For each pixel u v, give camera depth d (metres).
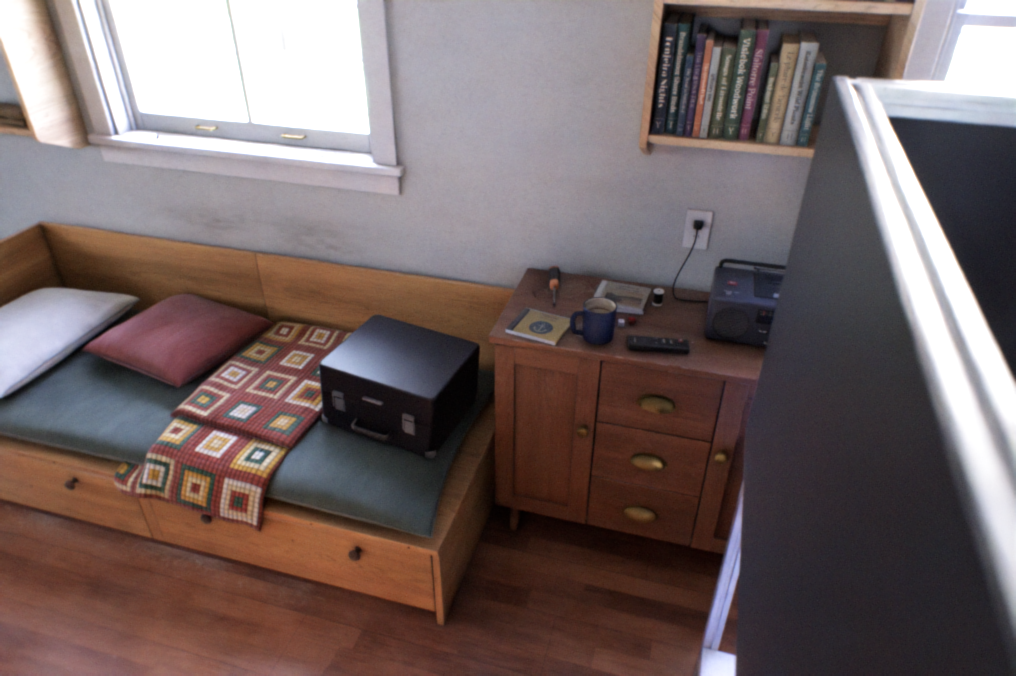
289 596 2.070
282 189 2.299
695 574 2.139
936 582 0.346
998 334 1.144
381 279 2.332
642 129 1.667
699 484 1.926
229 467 1.943
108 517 2.191
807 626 0.596
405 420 1.934
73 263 2.699
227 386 2.191
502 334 1.858
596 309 1.846
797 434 0.802
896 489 0.429
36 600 2.057
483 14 1.839
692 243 2.000
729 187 1.895
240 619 2.006
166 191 2.437
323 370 1.962
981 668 0.287
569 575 2.135
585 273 2.150
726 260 1.889
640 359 1.764
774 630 0.738
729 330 1.801
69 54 2.257
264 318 2.453
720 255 2.001
